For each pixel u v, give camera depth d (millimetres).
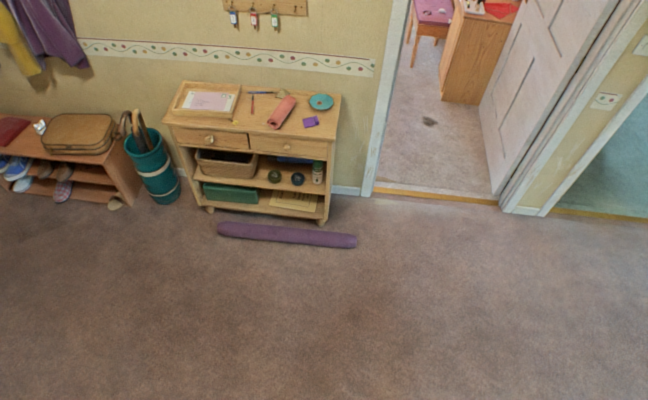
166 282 2101
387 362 1925
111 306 2002
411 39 3530
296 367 1890
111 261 2149
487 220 2440
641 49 1479
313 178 2060
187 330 1960
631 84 1625
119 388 1775
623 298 2169
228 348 1923
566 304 2136
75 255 2154
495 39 2571
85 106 2090
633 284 2224
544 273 2244
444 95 3012
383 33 1587
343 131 2073
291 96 1727
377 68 1732
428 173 2631
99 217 2307
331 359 1922
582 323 2074
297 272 2182
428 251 2296
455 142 2810
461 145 2796
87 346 1874
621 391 1872
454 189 2566
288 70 1788
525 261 2285
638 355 1980
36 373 1785
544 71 1958
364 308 2083
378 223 2390
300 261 2221
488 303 2126
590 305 2137
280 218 2375
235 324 1995
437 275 2211
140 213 2341
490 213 2472
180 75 1863
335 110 1779
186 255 2201
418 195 2517
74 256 2150
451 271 2229
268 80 1846
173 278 2117
